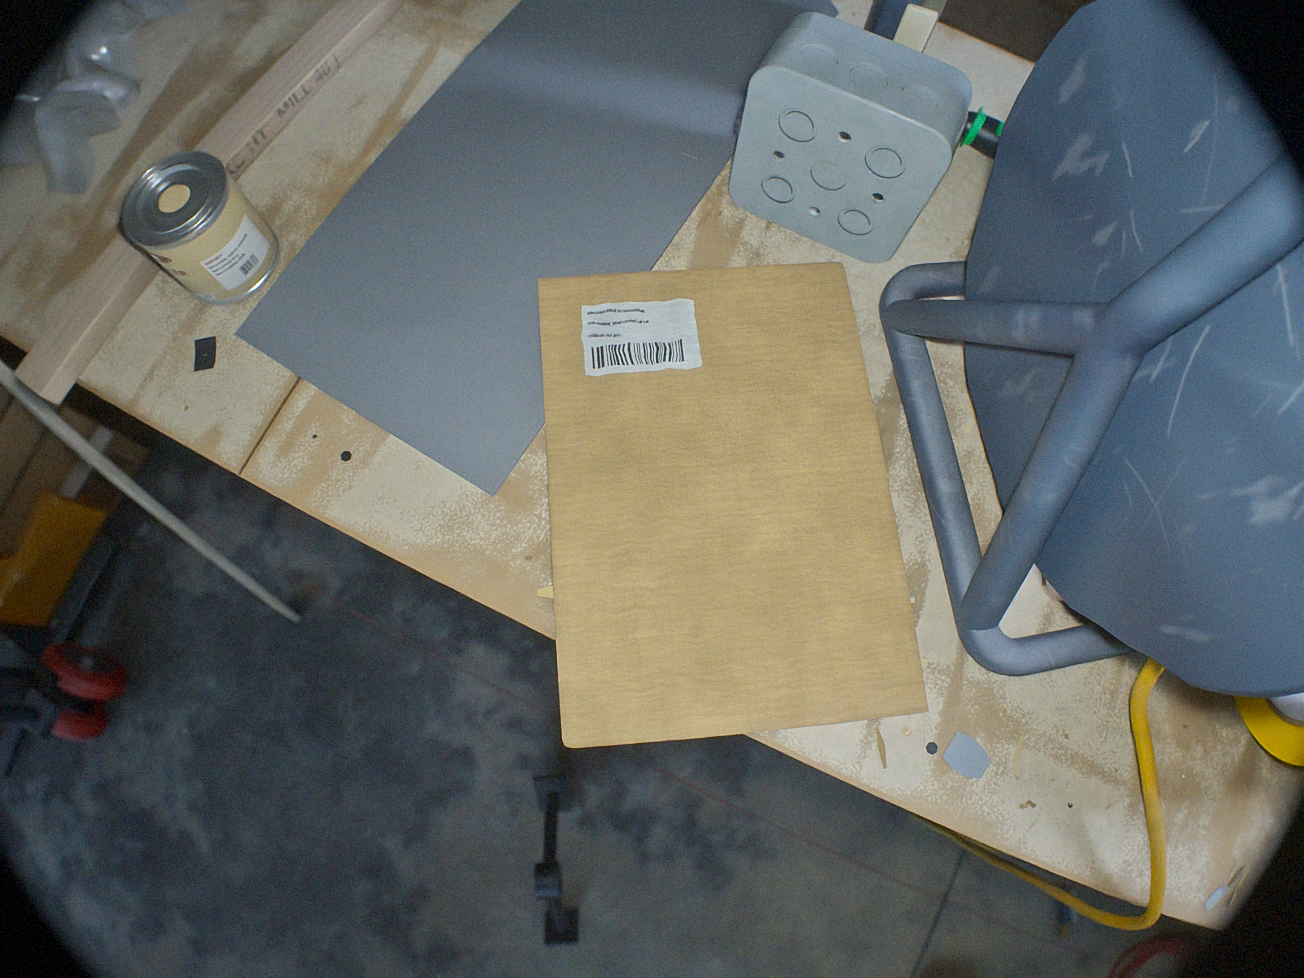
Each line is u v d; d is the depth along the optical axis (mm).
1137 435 246
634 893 1169
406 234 436
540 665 1278
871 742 355
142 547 1330
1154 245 222
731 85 474
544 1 499
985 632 350
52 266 435
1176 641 234
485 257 431
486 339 415
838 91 324
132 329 419
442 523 385
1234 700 359
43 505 1128
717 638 365
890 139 335
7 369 530
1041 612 374
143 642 1276
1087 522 283
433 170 451
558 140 458
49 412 596
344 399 403
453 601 1310
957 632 366
